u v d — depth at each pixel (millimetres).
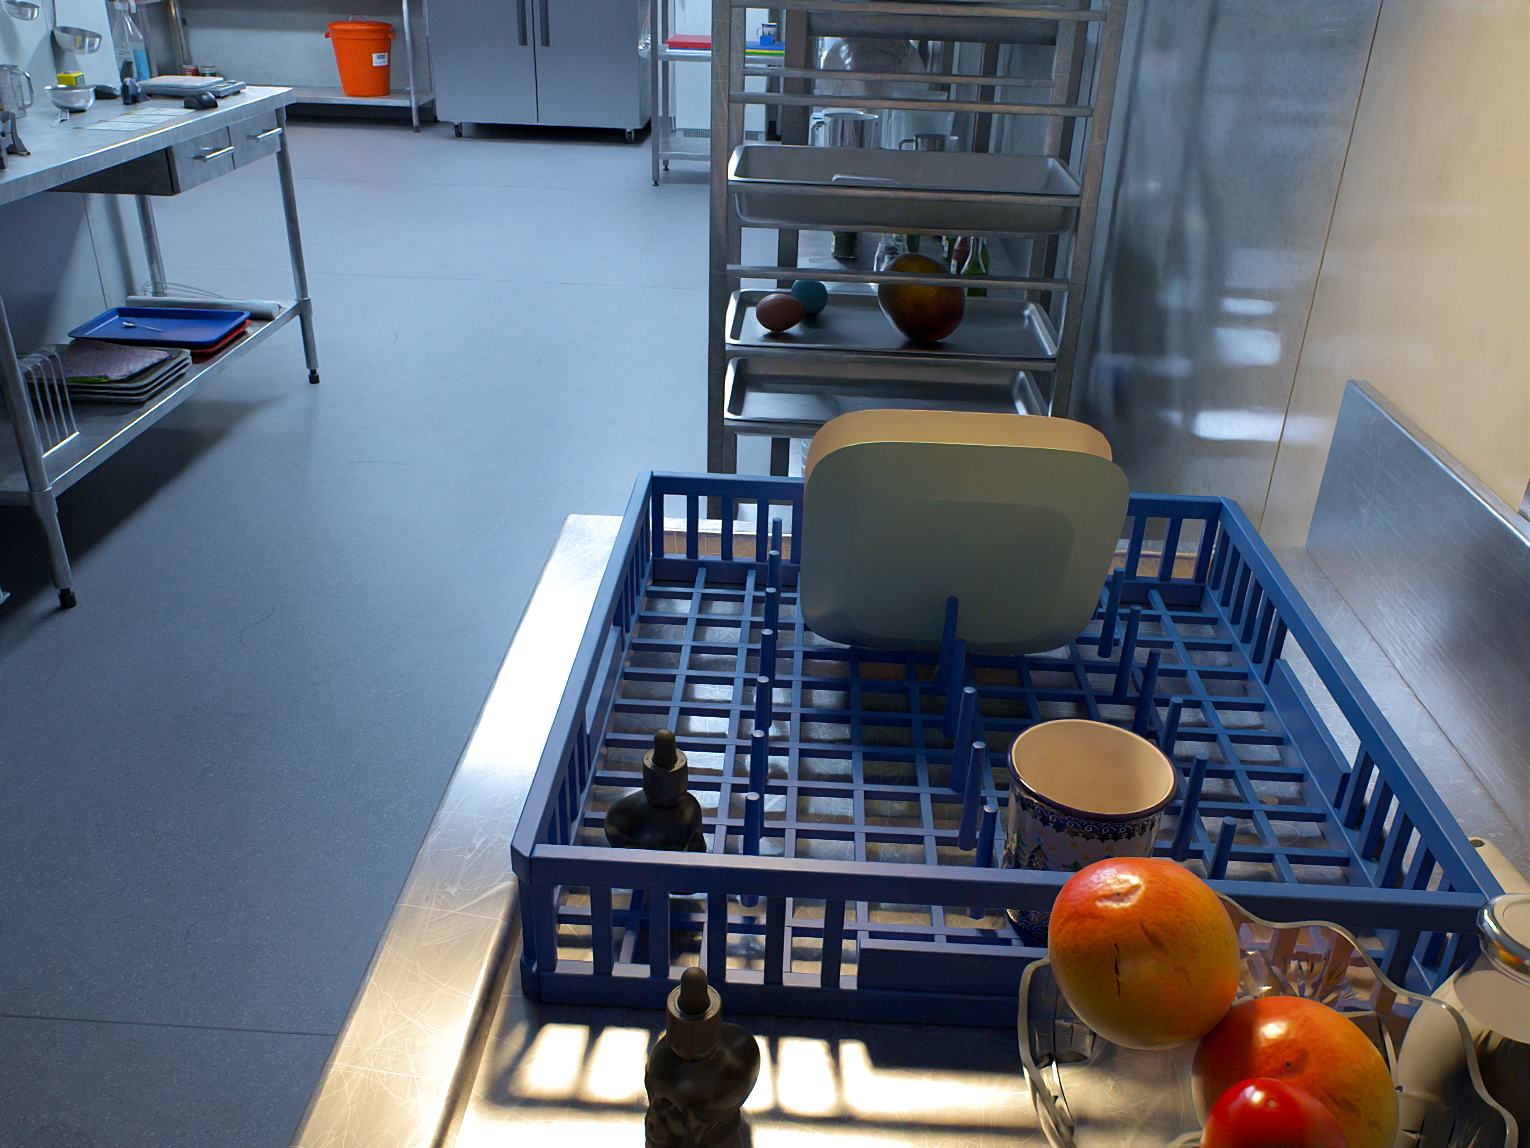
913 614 926
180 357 3317
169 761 2308
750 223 2140
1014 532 854
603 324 4809
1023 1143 610
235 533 3140
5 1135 1605
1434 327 977
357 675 2584
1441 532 908
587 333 4701
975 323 2115
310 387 4092
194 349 3471
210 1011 1795
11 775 2257
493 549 3107
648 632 1031
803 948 721
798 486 1063
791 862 635
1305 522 1210
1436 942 685
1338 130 1172
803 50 2212
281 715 2449
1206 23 1599
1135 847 669
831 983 666
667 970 667
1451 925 627
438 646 2694
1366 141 1114
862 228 2136
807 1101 628
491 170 7512
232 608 2810
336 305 4924
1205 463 1521
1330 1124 422
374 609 2826
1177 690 978
